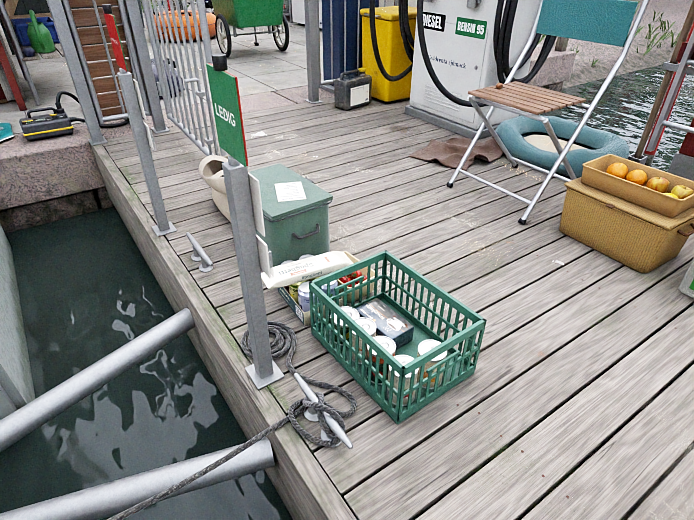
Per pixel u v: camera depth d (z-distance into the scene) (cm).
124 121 300.0
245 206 96.8
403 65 330.1
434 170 242.4
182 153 260.9
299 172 239.7
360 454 108.0
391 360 105.9
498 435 112.1
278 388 123.8
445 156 255.4
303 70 429.9
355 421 115.5
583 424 114.9
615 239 170.7
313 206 156.1
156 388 180.1
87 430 164.6
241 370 129.0
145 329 207.5
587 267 170.5
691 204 160.8
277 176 172.0
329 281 133.2
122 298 225.4
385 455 107.8
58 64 448.3
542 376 127.4
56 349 197.2
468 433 112.6
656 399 121.2
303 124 302.9
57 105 283.9
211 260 173.5
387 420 115.7
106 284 234.6
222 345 137.0
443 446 109.7
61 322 211.1
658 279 164.5
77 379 137.7
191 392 178.6
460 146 253.5
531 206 193.4
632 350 138.2
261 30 623.5
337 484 102.0
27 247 262.7
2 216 271.5
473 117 276.2
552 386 124.6
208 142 216.3
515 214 203.5
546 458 107.3
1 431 124.1
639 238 162.7
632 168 179.1
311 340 138.8
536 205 210.5
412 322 143.6
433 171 241.3
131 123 164.5
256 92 366.9
